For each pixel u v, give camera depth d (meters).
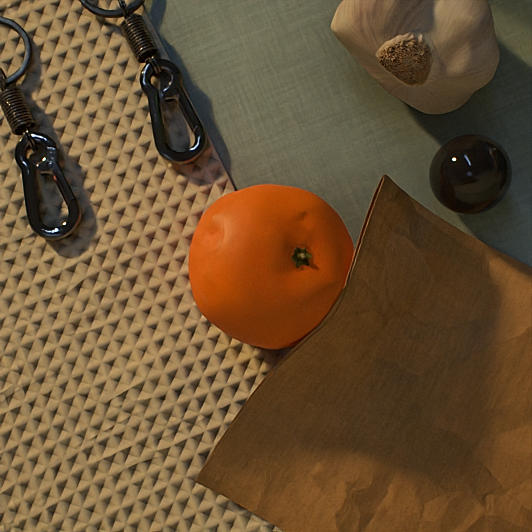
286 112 0.380
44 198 0.371
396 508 0.359
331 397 0.357
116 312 0.367
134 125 0.377
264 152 0.378
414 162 0.378
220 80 0.381
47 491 0.358
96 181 0.374
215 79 0.381
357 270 0.336
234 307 0.322
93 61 0.380
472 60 0.336
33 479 0.359
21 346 0.365
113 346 0.365
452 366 0.367
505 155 0.350
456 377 0.366
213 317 0.332
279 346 0.338
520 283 0.371
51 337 0.366
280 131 0.379
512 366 0.367
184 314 0.368
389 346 0.361
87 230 0.369
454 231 0.369
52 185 0.372
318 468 0.359
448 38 0.335
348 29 0.344
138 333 0.366
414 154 0.378
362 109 0.381
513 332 0.369
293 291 0.323
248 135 0.378
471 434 0.364
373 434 0.362
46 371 0.364
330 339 0.341
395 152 0.378
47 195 0.372
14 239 0.370
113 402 0.362
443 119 0.380
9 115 0.366
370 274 0.343
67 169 0.374
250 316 0.323
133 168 0.375
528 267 0.372
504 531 0.359
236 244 0.320
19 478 0.359
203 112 0.379
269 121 0.379
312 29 0.384
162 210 0.373
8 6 0.382
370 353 0.357
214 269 0.322
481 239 0.375
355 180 0.377
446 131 0.380
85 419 0.362
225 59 0.382
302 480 0.358
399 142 0.379
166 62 0.372
